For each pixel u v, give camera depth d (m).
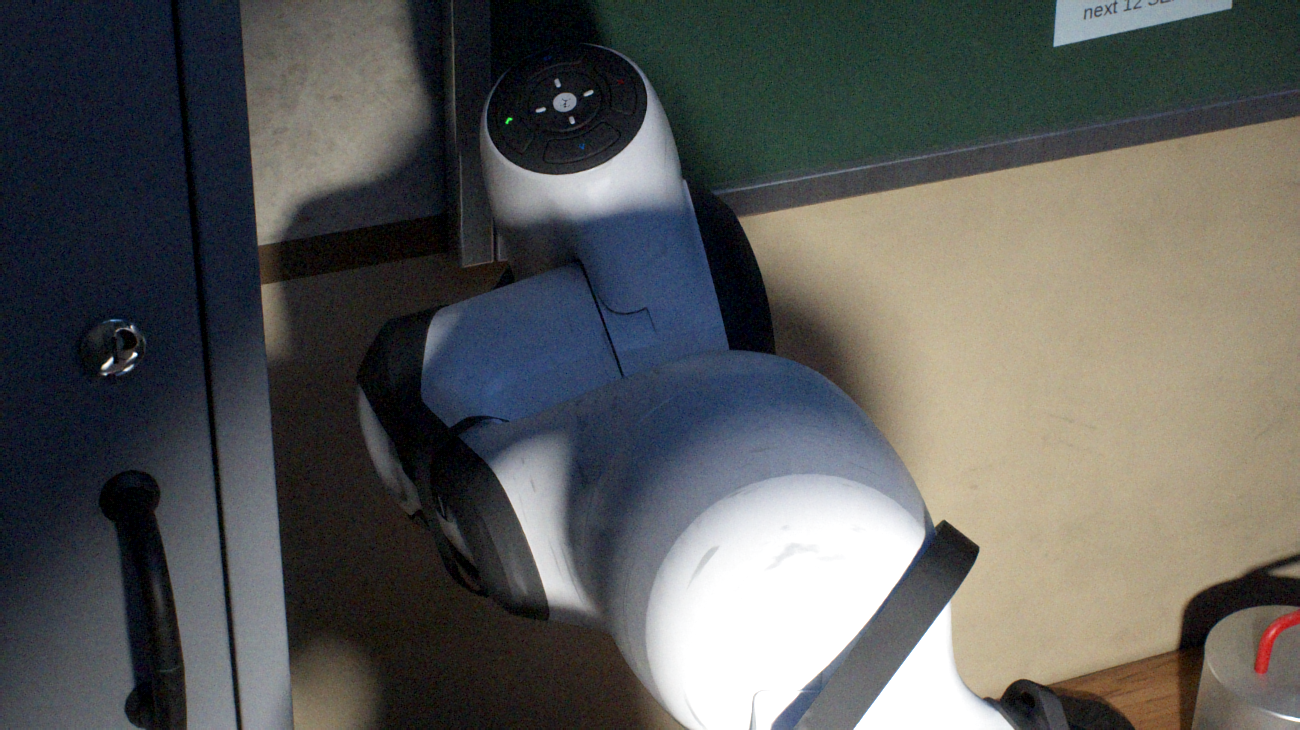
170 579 0.769
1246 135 1.532
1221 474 1.684
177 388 0.775
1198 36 1.453
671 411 0.730
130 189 0.733
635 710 1.563
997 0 1.377
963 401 1.546
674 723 1.584
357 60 1.246
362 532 1.400
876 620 0.648
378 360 0.971
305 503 1.373
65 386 0.758
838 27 1.341
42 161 0.717
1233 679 1.528
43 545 0.784
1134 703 1.699
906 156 1.399
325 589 1.409
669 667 0.663
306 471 1.362
